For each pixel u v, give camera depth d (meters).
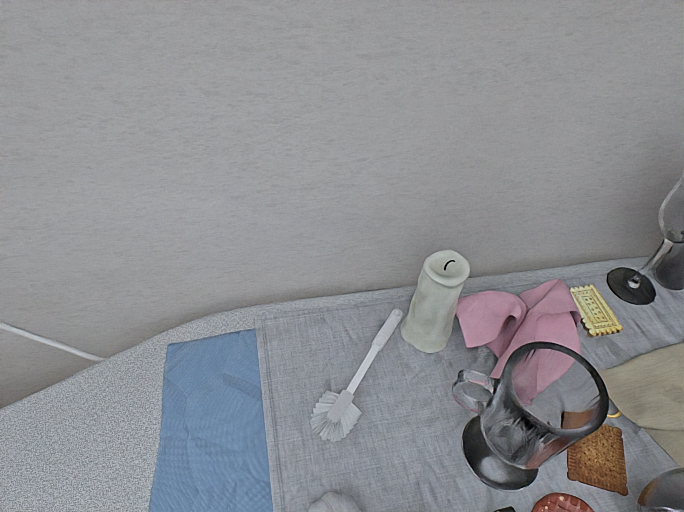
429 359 0.533
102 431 0.466
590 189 0.590
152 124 0.413
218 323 0.549
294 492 0.439
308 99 0.423
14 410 0.474
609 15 0.418
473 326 0.530
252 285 0.604
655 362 0.531
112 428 0.468
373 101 0.438
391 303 0.578
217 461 0.454
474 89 0.449
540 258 0.683
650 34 0.441
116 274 0.543
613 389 0.515
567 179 0.568
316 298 0.581
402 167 0.504
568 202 0.600
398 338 0.547
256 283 0.603
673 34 0.445
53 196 0.449
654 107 0.509
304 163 0.476
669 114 0.520
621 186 0.597
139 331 0.631
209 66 0.385
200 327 0.545
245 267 0.576
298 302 0.574
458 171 0.524
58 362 0.648
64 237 0.488
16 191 0.437
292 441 0.468
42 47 0.351
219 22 0.361
